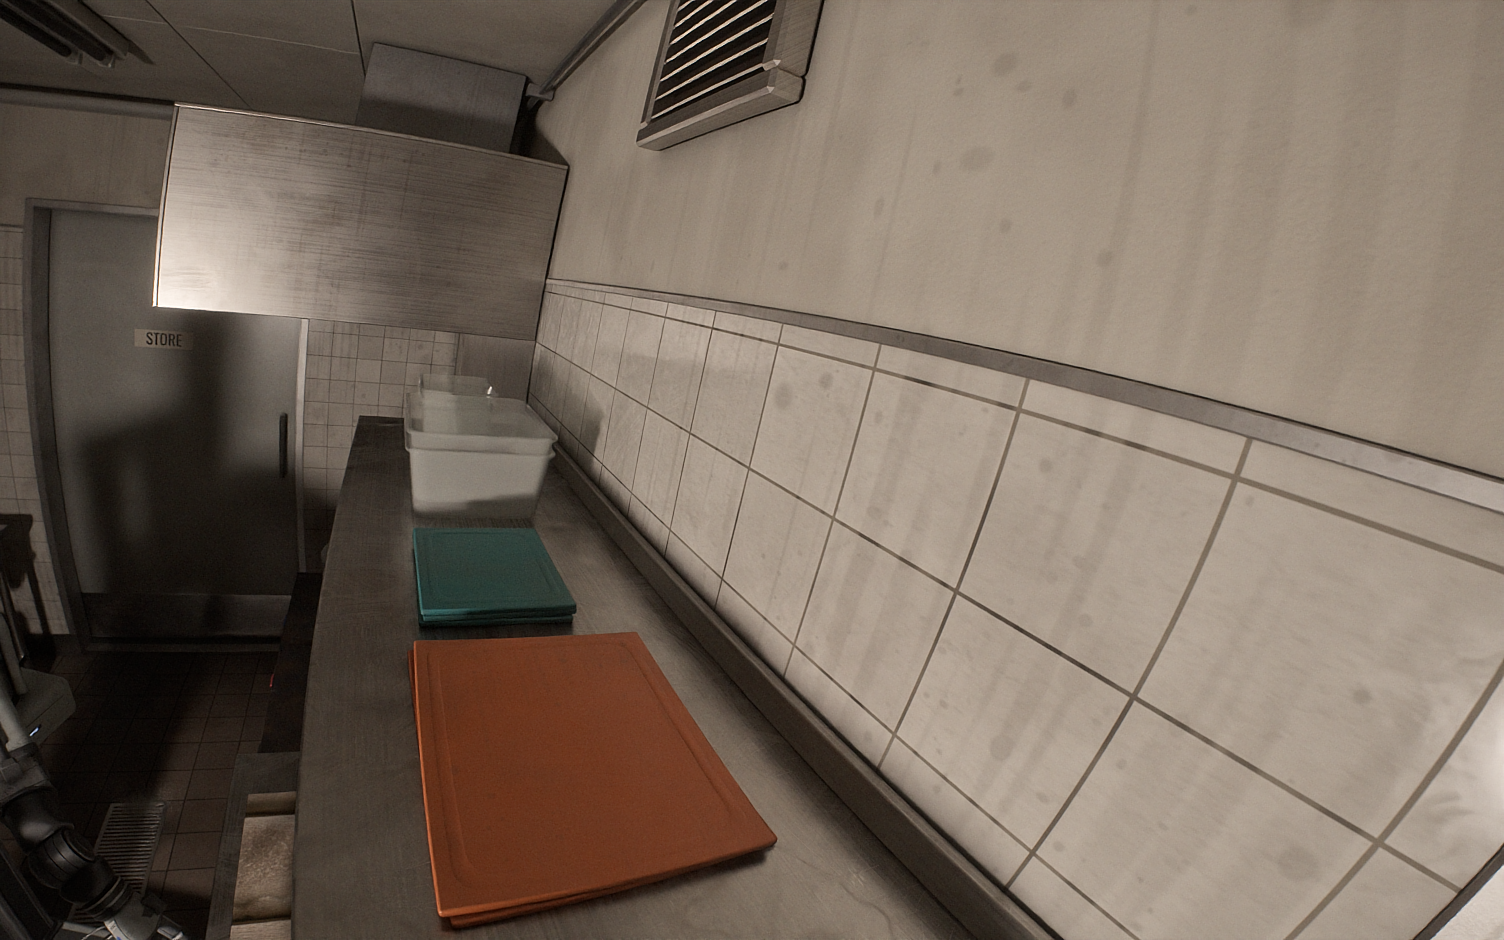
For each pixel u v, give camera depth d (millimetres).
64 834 455
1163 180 197
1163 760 183
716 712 387
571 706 347
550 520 661
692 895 238
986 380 273
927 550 299
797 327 403
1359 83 131
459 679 346
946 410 294
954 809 263
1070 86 229
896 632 312
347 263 861
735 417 466
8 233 1334
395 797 254
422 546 496
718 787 301
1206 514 183
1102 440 221
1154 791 183
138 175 1513
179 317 1831
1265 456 166
